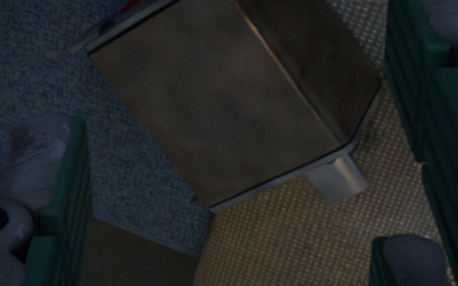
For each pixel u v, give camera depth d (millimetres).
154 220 328
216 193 272
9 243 170
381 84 272
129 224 333
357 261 309
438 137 155
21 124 199
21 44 306
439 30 167
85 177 200
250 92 253
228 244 320
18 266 165
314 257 313
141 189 322
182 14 248
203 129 263
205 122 262
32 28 302
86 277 391
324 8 264
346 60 263
